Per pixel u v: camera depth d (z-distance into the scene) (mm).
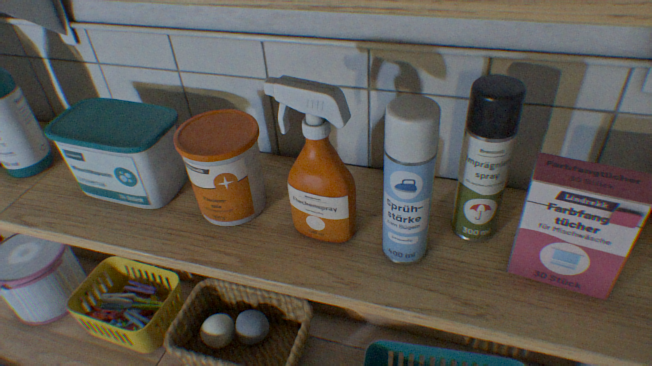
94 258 1191
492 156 532
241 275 606
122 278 1098
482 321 530
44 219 713
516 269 570
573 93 586
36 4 713
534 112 617
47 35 798
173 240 660
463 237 622
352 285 580
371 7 339
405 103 493
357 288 576
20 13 691
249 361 946
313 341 973
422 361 923
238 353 960
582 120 604
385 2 334
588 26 540
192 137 625
